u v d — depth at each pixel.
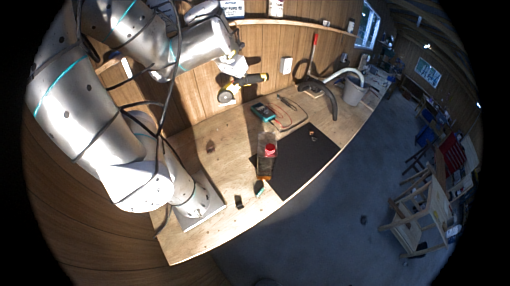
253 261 0.954
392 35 2.259
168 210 0.482
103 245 0.162
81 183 0.202
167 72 0.274
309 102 0.964
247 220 0.478
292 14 0.635
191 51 0.243
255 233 1.142
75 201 0.143
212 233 0.439
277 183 0.578
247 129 0.785
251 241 1.089
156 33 0.170
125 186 0.131
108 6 0.058
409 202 1.052
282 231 1.146
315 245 1.016
